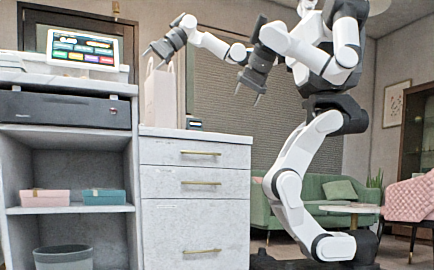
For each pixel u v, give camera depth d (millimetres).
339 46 1045
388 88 4041
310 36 1185
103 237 1641
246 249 1398
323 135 1325
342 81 1080
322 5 3389
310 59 1017
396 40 3854
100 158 1562
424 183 1792
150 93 1181
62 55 1131
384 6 2354
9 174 1037
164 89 1149
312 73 1256
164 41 1378
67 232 1554
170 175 1185
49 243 1523
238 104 3454
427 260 2611
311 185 3890
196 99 3241
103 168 1578
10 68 884
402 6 3296
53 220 1513
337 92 1369
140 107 2963
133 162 1135
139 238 1193
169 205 1204
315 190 3922
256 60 1060
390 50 3955
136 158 1133
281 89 3664
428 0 3135
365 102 4239
